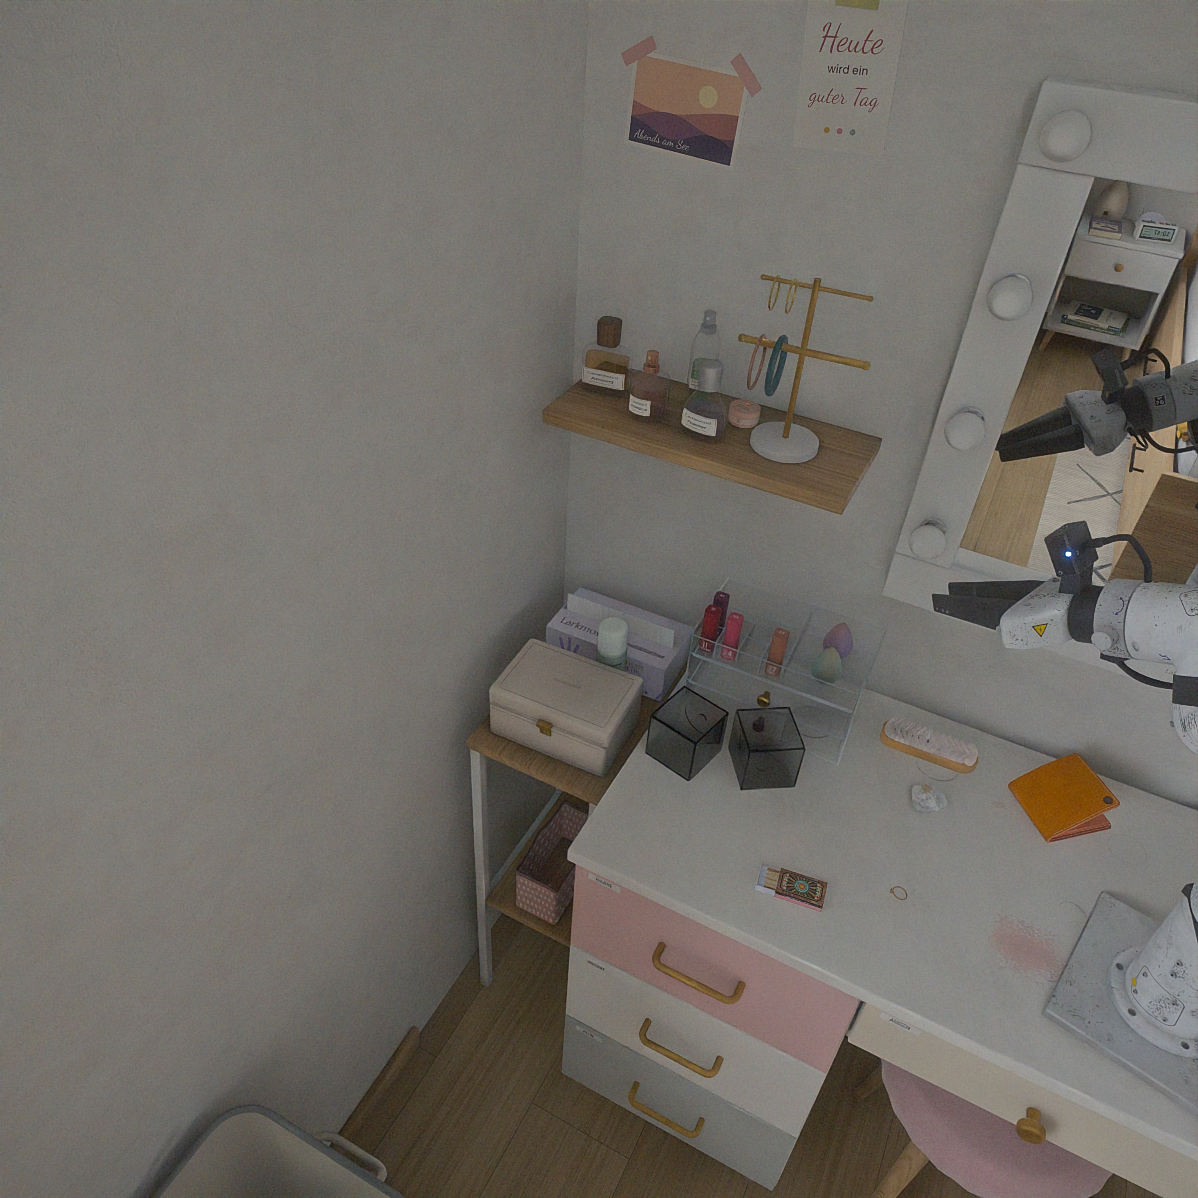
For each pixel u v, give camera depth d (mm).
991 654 1339
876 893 1165
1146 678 929
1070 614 922
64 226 630
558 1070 1724
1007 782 1316
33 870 792
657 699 1484
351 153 845
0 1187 885
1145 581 884
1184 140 888
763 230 1161
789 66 1049
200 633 877
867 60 1009
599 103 1169
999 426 1113
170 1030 1045
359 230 888
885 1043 1114
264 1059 1260
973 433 1078
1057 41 927
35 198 606
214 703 928
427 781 1427
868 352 1184
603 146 1196
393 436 1048
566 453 1482
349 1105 1576
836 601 1412
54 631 731
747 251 1184
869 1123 1683
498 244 1109
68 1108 934
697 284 1239
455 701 1421
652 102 1137
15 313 620
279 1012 1254
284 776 1079
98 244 656
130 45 629
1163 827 1270
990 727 1408
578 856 1185
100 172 640
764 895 1154
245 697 968
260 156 756
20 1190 911
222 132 716
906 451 1232
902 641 1397
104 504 733
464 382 1143
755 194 1142
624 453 1444
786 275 1178
